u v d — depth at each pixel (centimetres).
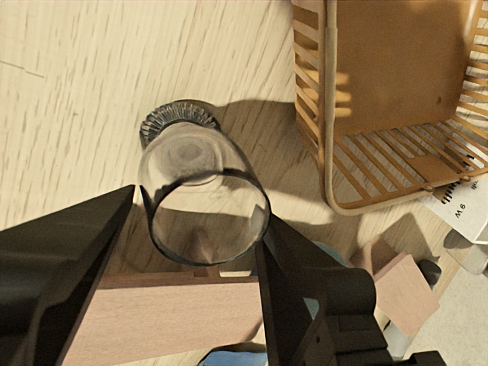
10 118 14.5
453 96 26.9
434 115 27.0
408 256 25.9
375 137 25.6
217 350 28.2
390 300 27.9
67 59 14.4
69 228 9.1
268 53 18.3
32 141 15.1
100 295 14.1
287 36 18.4
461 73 25.9
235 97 18.6
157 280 15.7
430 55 24.1
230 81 18.0
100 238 9.6
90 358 15.4
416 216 34.1
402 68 23.3
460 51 25.1
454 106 27.3
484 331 42.7
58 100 14.9
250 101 19.1
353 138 22.3
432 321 48.6
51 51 14.0
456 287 46.5
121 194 11.7
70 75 14.7
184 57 16.4
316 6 13.2
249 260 25.1
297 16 17.7
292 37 18.6
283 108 20.4
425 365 10.4
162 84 16.5
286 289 13.7
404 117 25.5
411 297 29.8
